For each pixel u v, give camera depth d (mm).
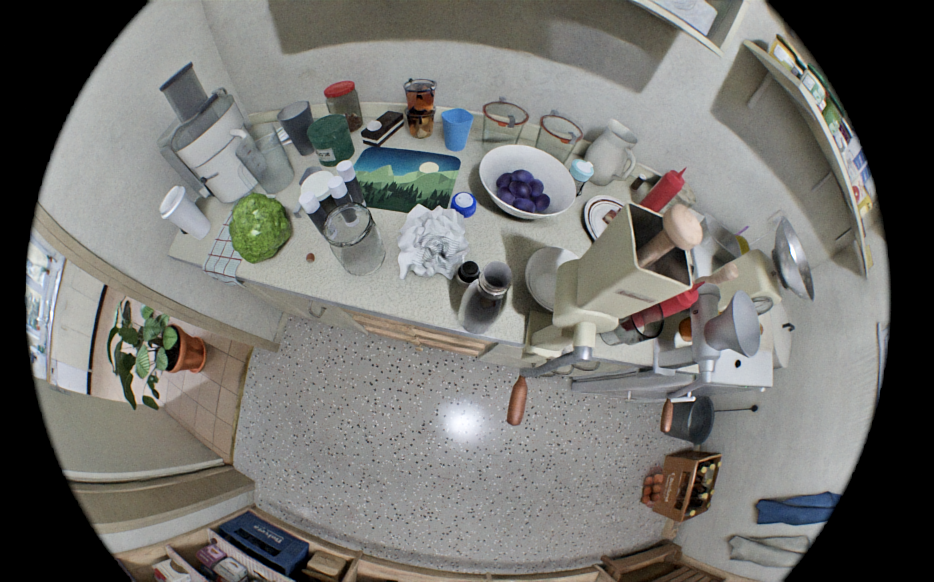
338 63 477
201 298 673
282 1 241
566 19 301
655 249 189
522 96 533
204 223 478
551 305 469
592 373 998
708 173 510
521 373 392
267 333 1135
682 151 497
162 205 347
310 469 1048
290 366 1215
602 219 558
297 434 1103
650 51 290
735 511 540
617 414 1232
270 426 1096
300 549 733
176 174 427
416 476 1092
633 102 439
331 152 531
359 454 1106
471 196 529
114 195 214
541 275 497
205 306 699
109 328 1041
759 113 230
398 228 523
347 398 1192
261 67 438
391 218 530
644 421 1219
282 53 410
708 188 557
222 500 667
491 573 902
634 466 1128
